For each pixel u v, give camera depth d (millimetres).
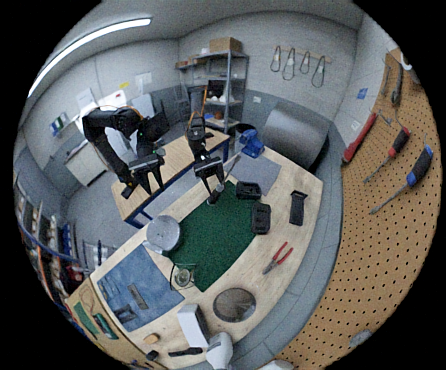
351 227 179
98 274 159
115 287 162
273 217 477
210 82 1822
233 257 358
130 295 170
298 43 552
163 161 315
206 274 307
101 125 192
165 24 527
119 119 186
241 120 2006
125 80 1212
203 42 1173
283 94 1212
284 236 415
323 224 374
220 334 124
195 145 353
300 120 783
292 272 304
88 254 562
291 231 428
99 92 882
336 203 358
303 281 226
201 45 1244
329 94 775
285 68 928
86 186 1267
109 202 1248
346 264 116
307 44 494
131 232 1050
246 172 651
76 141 893
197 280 284
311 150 770
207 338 101
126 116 193
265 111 1580
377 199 116
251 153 750
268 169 679
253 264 342
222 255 361
